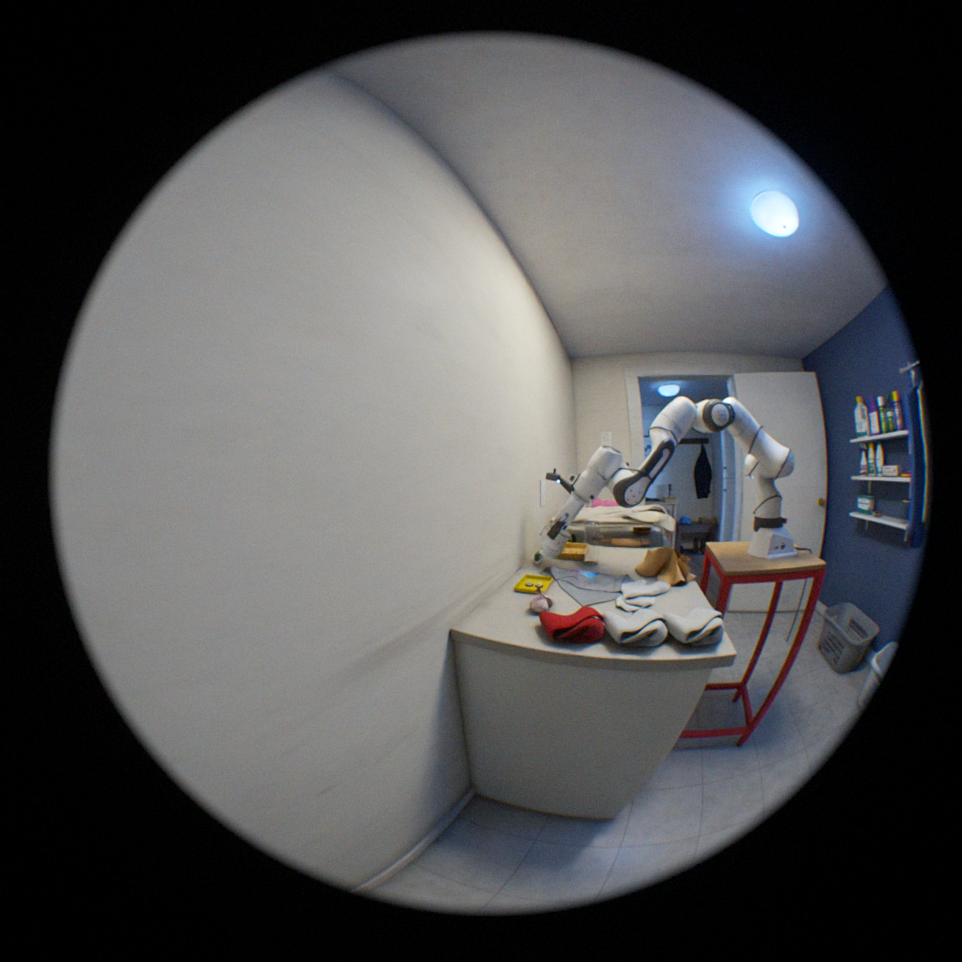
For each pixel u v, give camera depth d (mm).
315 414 293
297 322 251
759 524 644
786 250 387
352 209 273
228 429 190
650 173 413
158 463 116
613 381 2128
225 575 176
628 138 287
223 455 186
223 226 106
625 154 364
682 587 617
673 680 341
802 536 1151
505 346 865
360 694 304
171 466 130
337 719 251
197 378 149
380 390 393
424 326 484
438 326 526
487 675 511
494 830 342
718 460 3061
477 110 259
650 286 1119
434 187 456
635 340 1803
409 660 417
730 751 376
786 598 1178
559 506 1571
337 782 189
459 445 604
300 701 212
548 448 1344
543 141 383
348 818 148
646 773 315
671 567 691
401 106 201
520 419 974
